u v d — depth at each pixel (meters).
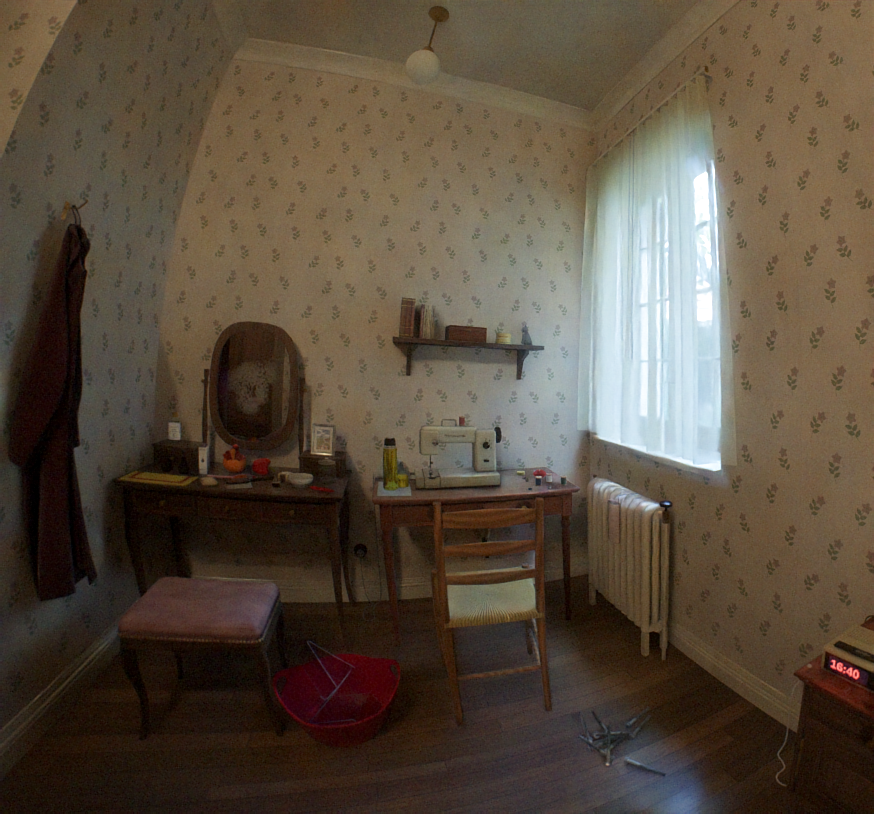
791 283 1.388
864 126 1.173
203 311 1.534
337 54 1.965
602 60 2.293
